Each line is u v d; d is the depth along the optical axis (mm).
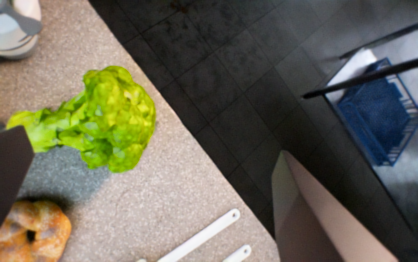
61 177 366
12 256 312
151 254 399
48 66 376
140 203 402
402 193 1713
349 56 1854
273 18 1733
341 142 1831
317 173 1715
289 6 1801
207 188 446
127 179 399
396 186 1698
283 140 1642
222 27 1573
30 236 343
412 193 1752
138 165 408
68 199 366
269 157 1588
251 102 1586
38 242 326
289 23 1781
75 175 373
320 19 1901
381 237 1871
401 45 2245
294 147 1668
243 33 1626
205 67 1497
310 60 1813
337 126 1834
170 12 1456
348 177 1817
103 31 412
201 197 440
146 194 407
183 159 436
